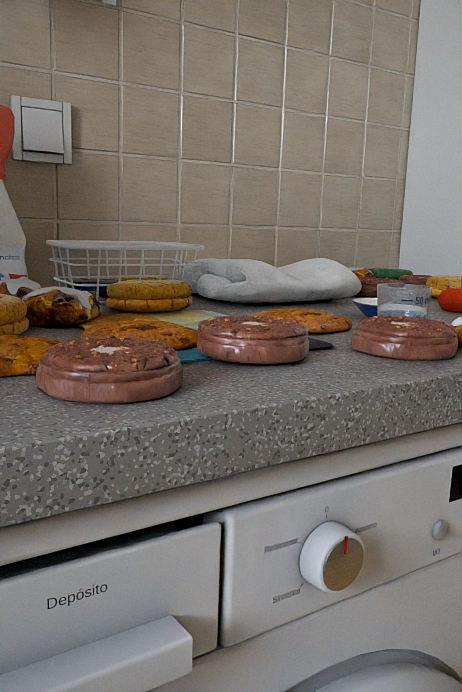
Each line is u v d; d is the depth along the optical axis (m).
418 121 1.266
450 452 0.539
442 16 1.202
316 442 0.419
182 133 1.009
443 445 0.528
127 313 0.727
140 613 0.385
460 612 0.591
